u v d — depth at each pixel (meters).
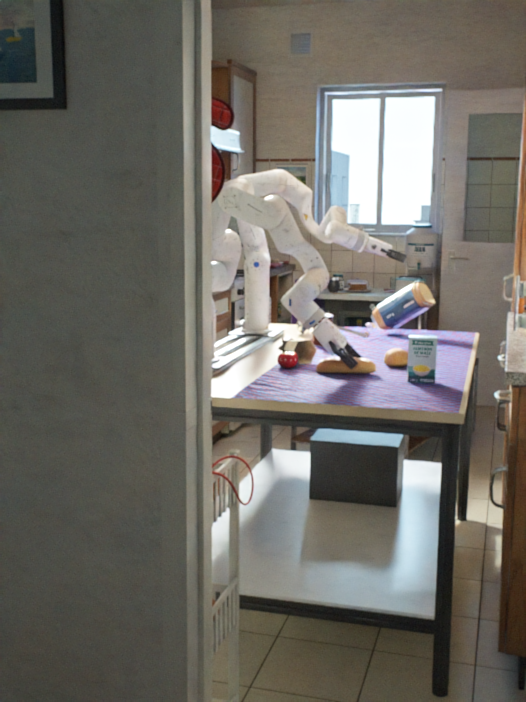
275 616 2.866
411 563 2.719
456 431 2.281
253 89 5.982
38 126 1.427
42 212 1.450
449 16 5.630
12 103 1.417
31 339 1.495
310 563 2.712
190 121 1.381
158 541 1.493
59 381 1.494
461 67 5.660
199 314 1.453
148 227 1.404
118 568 1.523
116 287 1.437
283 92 5.994
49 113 1.418
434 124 5.867
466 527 3.662
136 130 1.383
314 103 5.949
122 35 1.364
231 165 5.588
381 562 2.724
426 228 5.691
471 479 4.293
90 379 1.477
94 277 1.444
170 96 1.354
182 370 1.424
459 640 2.723
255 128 6.057
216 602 1.902
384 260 5.995
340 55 5.852
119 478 1.493
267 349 3.199
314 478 3.274
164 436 1.452
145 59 1.360
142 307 1.430
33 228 1.460
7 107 1.421
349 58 5.839
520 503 2.367
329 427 2.369
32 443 1.528
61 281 1.462
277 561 2.725
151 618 1.521
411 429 2.313
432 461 4.583
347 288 5.800
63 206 1.438
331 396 2.436
